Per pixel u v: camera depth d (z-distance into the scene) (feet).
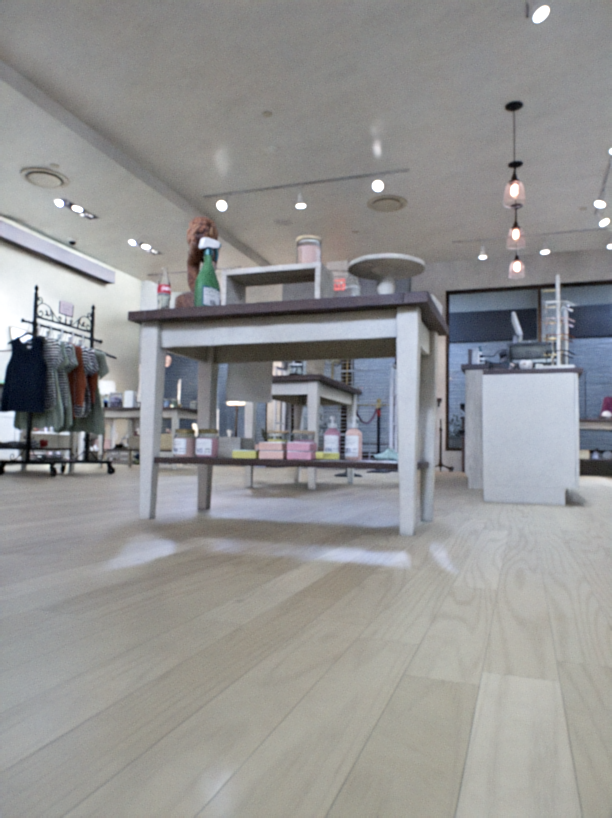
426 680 2.210
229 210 24.797
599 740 1.767
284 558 4.675
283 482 16.104
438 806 1.421
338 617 3.032
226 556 4.715
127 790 1.463
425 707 1.975
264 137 18.972
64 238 27.038
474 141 18.978
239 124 18.243
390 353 7.710
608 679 2.254
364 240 28.005
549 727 1.846
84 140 18.380
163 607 3.161
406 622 2.965
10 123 17.491
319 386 13.503
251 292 34.205
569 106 16.986
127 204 23.141
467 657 2.470
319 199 23.552
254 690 2.089
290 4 13.307
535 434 10.506
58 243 30.126
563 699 2.061
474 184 21.995
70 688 2.076
